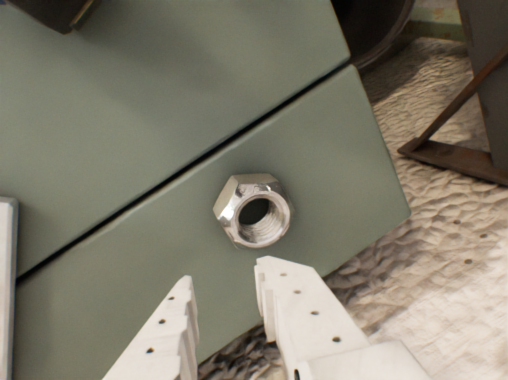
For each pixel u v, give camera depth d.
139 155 0.150
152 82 0.142
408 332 0.237
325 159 0.177
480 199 0.301
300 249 0.191
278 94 0.159
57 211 0.148
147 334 0.081
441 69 0.565
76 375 0.177
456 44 0.626
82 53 0.132
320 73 0.161
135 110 0.144
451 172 0.342
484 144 0.357
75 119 0.139
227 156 0.162
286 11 0.148
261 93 0.157
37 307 0.159
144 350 0.076
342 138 0.176
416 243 0.293
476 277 0.243
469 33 0.248
